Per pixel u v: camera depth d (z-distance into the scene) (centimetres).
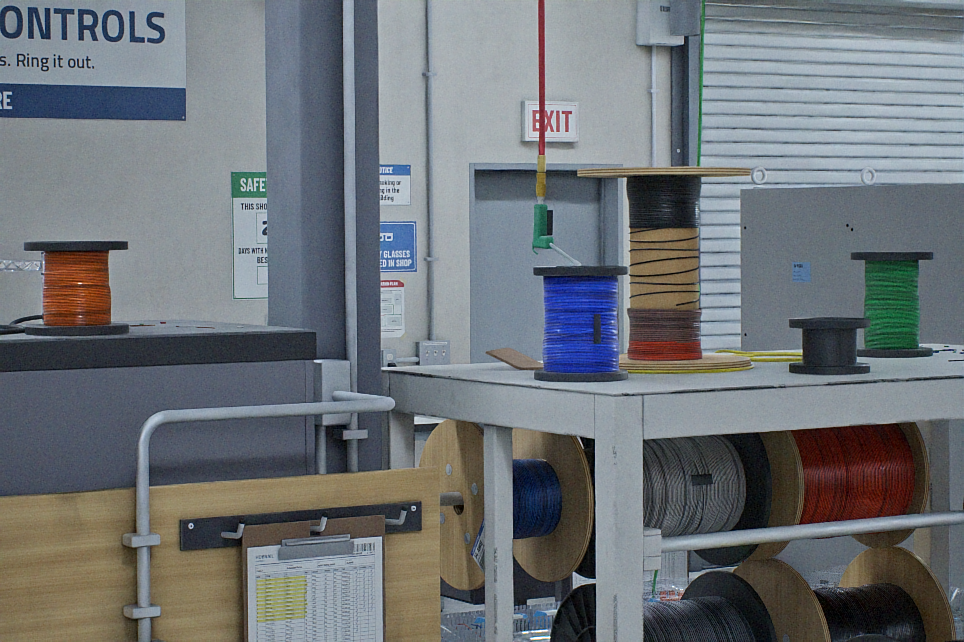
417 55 1139.1
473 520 386.3
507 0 1164.5
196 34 1078.7
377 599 342.8
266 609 333.6
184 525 330.2
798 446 415.9
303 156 364.6
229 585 334.8
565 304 347.8
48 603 320.8
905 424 428.5
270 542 333.7
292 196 367.6
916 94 1297.5
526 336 1195.2
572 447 390.1
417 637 351.0
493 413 352.1
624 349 1207.5
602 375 346.7
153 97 1068.2
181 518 330.6
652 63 1207.9
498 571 354.6
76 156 1050.5
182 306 1079.4
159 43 1068.9
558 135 1177.1
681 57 1217.0
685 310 372.6
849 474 418.8
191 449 339.5
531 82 1173.2
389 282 1134.9
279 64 370.2
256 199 1096.6
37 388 327.2
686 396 330.8
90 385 331.2
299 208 365.6
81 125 1051.2
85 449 331.1
